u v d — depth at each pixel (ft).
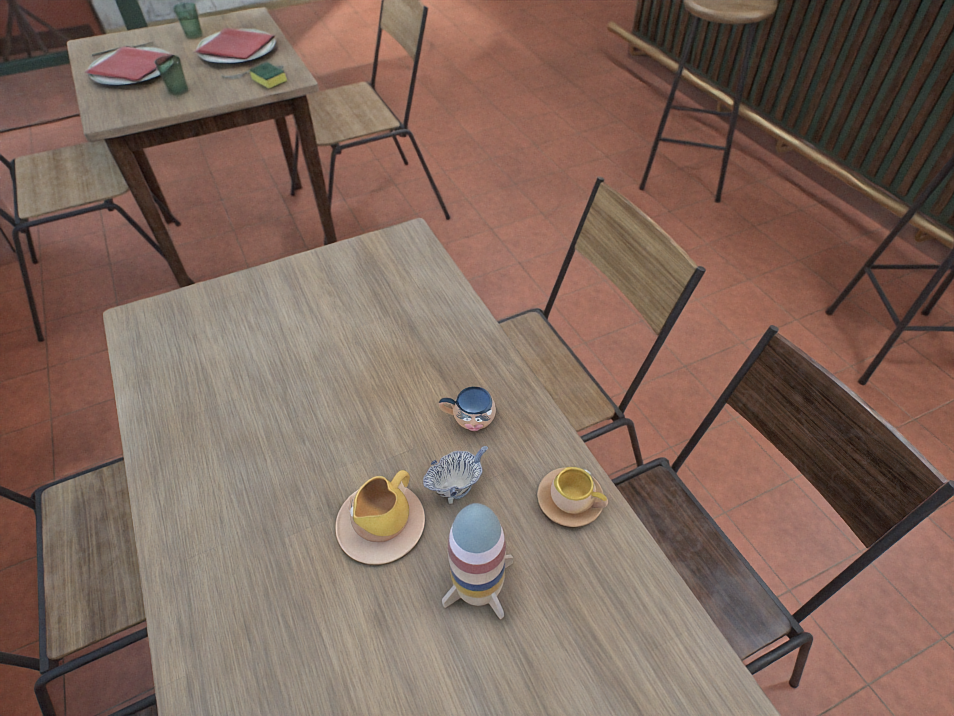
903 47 7.997
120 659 5.423
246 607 3.209
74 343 7.824
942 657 5.325
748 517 6.149
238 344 4.388
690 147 10.455
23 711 5.193
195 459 3.785
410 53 7.873
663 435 6.780
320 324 4.501
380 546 3.381
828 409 3.760
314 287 4.756
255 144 10.769
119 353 4.354
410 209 9.505
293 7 14.551
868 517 3.625
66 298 8.352
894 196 8.695
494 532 2.746
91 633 4.084
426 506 3.551
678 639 3.070
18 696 5.266
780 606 4.146
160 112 6.507
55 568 4.370
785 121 9.857
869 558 3.632
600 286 8.322
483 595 3.044
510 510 3.526
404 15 7.914
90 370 7.534
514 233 9.084
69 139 10.937
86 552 4.438
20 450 6.820
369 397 4.064
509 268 8.591
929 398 7.041
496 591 3.089
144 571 3.344
